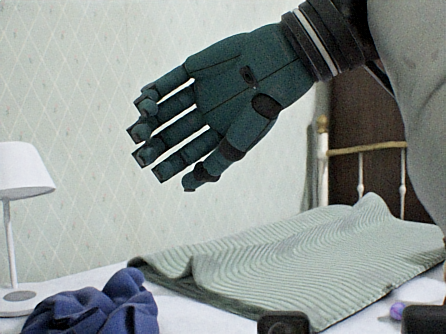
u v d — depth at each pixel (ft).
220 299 3.834
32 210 4.624
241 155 1.410
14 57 4.400
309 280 4.103
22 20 4.415
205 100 1.446
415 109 0.666
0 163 3.569
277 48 1.259
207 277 4.060
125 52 5.129
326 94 7.289
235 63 1.346
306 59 1.241
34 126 4.577
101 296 3.467
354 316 3.592
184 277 4.215
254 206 6.509
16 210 4.524
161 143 1.442
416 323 2.976
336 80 7.171
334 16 1.195
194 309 3.781
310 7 1.236
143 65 5.280
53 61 4.642
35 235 4.660
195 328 3.474
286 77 1.276
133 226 5.356
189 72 1.420
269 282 4.069
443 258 4.548
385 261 4.468
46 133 4.657
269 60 1.275
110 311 3.454
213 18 5.834
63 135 4.769
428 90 0.647
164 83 1.416
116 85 5.094
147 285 4.293
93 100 4.943
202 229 5.977
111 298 3.571
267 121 1.349
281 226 5.524
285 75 1.274
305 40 1.221
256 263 4.431
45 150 4.664
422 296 3.850
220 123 1.449
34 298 3.865
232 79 1.379
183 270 4.077
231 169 6.201
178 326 3.505
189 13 5.607
